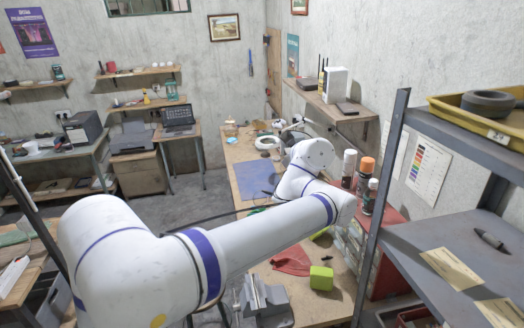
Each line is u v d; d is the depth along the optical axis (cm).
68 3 246.1
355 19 124.0
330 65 155.2
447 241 64.9
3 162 117.0
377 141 120.9
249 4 273.7
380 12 106.5
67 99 283.5
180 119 292.3
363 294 79.2
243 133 247.5
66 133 254.3
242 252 49.7
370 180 99.1
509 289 53.6
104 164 324.7
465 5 72.6
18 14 242.9
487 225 68.6
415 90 94.4
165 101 288.2
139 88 291.7
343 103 127.3
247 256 50.4
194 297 41.1
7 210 304.8
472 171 77.6
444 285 55.2
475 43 71.4
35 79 269.5
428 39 85.9
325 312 100.3
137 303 35.3
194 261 41.9
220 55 291.4
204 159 346.8
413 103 96.2
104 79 281.2
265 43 277.1
